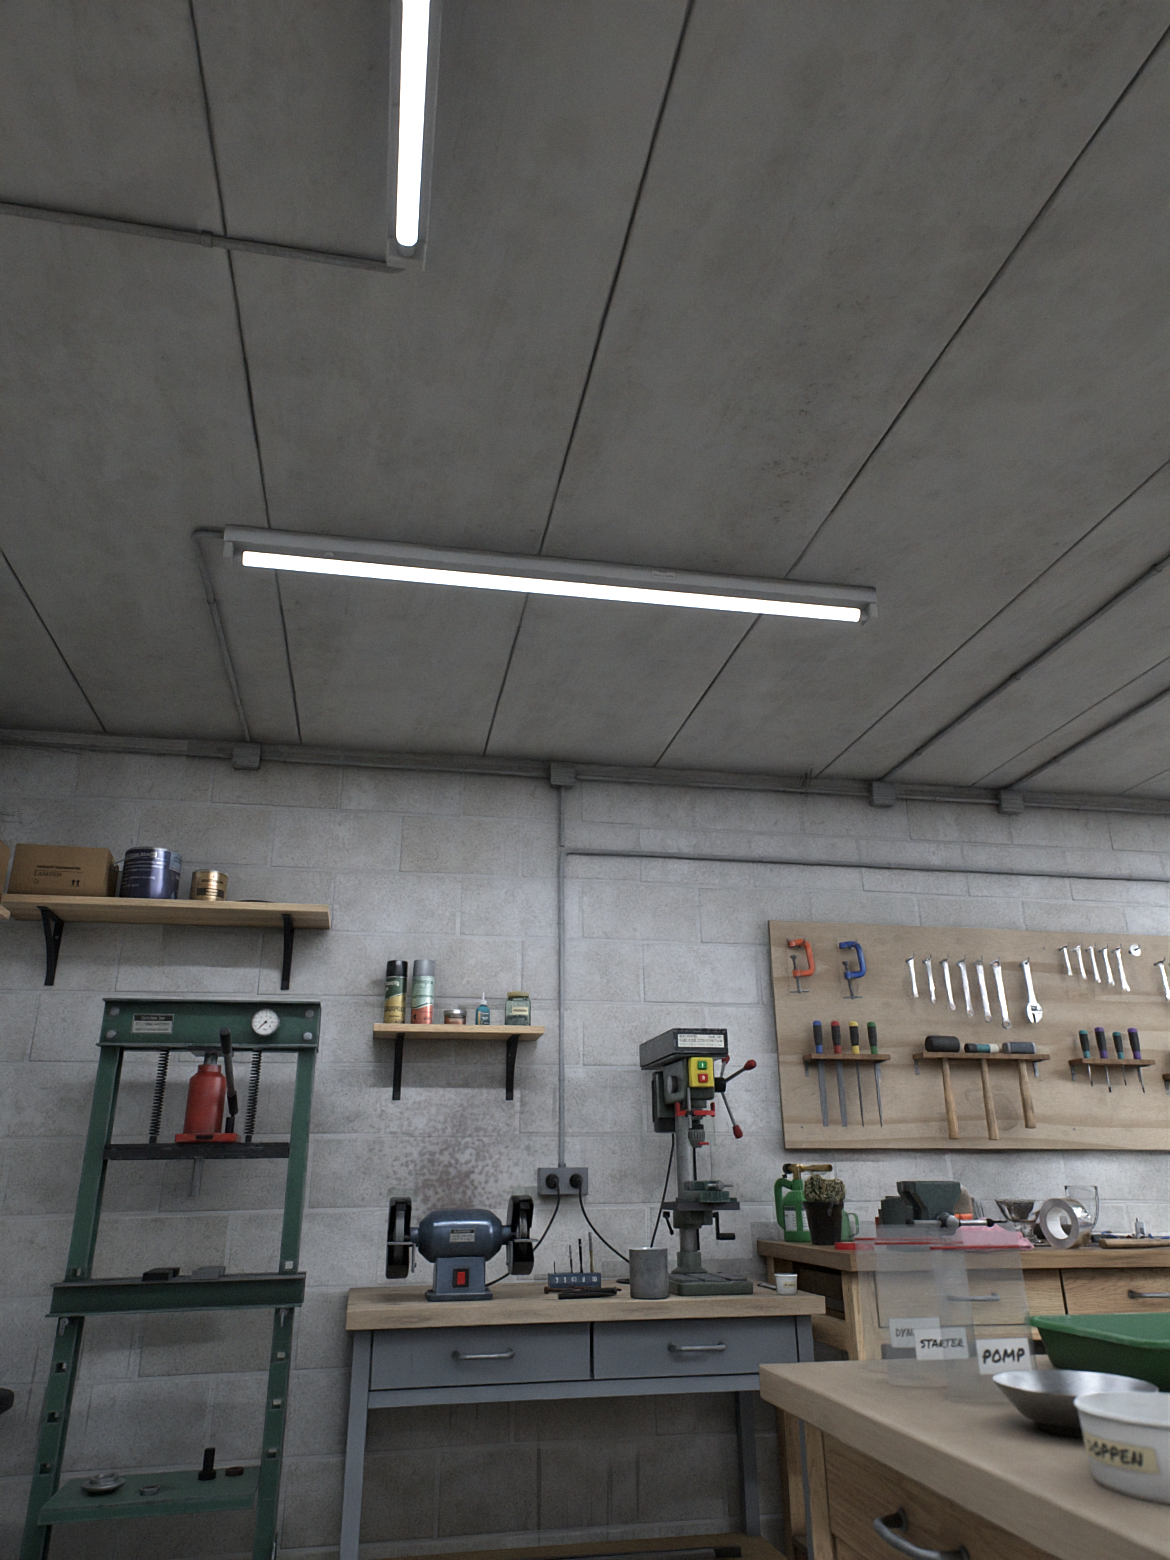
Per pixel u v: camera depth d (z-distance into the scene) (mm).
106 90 1439
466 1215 2748
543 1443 2998
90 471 2190
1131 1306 2799
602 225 1638
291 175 1556
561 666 3027
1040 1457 962
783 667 3046
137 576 2565
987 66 1418
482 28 1364
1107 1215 3527
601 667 3035
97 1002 3166
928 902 3795
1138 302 1797
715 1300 2638
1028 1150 3553
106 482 2224
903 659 3007
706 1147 3357
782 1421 3065
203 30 1366
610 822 3670
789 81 1432
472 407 2015
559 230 1646
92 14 1349
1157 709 3346
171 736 3477
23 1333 2859
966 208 1619
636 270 1718
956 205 1614
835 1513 1312
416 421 2051
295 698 3219
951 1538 1062
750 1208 3318
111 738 3445
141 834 3357
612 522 2368
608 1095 3353
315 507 2308
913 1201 2738
